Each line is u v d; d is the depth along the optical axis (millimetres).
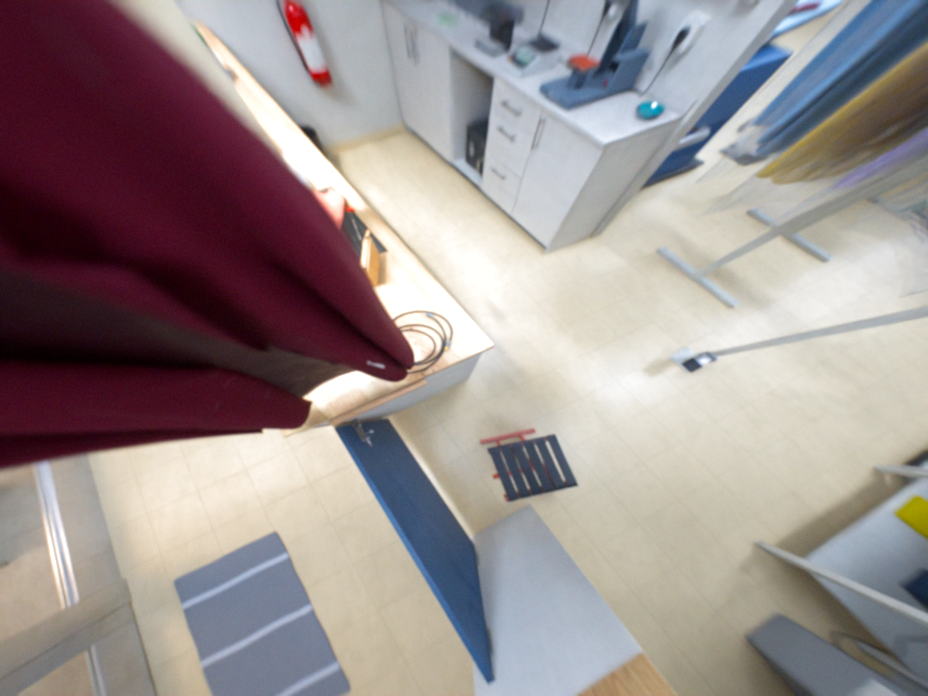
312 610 1299
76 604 1179
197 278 182
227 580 1343
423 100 1997
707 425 1581
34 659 1018
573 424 1592
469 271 1979
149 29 94
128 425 308
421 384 798
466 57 1433
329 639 1265
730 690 1189
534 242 2064
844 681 992
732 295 1882
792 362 1708
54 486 1370
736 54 994
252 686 1207
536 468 1177
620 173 1420
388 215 2177
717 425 1580
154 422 329
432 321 839
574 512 1434
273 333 303
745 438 1554
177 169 128
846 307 1839
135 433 351
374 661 1237
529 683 617
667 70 1164
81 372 236
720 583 1321
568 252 2028
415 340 817
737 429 1571
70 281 139
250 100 1247
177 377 316
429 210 2190
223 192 135
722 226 2097
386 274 902
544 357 1740
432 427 1596
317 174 1072
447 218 2158
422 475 1319
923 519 1247
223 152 120
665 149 1358
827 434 1556
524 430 1567
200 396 376
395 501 853
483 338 816
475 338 817
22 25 81
